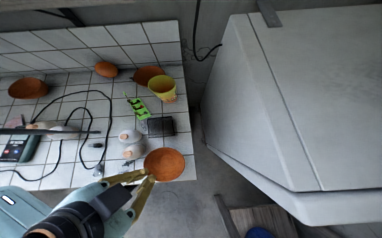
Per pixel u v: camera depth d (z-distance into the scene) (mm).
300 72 208
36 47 357
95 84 476
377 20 245
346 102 188
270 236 709
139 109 424
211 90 539
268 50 226
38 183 363
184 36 361
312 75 206
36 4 126
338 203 145
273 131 176
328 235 590
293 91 196
